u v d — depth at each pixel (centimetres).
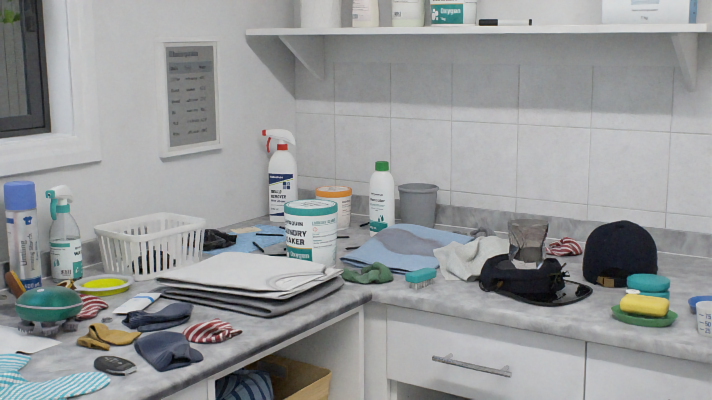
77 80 207.0
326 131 274.5
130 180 225.2
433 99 252.3
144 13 223.9
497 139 243.4
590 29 198.9
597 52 224.9
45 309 160.3
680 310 176.5
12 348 153.7
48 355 154.6
